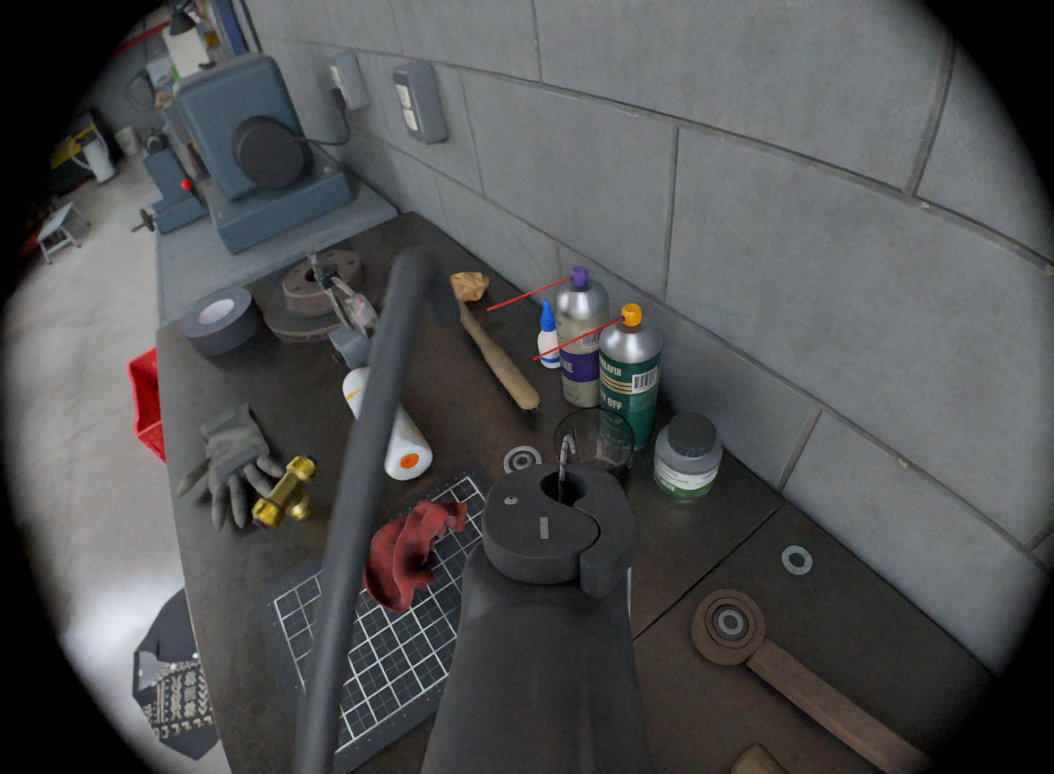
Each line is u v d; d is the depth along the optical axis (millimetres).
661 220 477
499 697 116
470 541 518
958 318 284
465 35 583
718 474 541
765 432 507
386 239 1021
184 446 670
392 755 385
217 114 1035
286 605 488
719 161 383
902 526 405
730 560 473
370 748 388
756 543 481
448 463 596
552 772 94
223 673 443
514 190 693
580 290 516
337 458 622
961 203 249
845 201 312
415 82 696
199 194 1381
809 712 359
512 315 786
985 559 339
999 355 270
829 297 363
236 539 553
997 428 291
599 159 506
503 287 844
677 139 407
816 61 277
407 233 1028
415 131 770
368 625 466
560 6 429
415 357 743
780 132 325
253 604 494
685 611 445
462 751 103
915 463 364
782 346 429
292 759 386
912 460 365
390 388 81
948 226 262
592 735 106
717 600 419
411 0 643
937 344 305
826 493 472
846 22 247
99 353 2475
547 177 605
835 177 309
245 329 824
